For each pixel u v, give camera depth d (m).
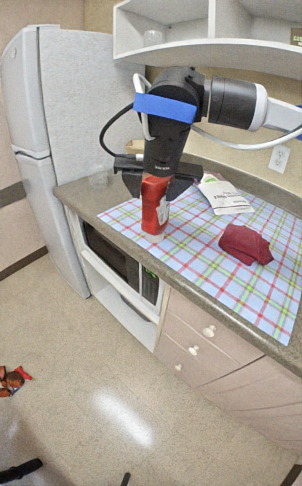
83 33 0.400
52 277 1.513
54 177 0.733
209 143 0.777
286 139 0.142
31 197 0.949
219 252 0.454
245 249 0.409
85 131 0.705
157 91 0.141
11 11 0.330
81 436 0.669
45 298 1.353
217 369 0.519
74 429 0.695
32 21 0.487
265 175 0.666
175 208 0.602
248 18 0.272
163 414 0.798
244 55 0.320
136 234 0.499
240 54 0.321
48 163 0.669
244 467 0.480
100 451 0.613
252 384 0.418
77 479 0.452
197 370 0.640
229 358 0.438
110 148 0.848
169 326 0.606
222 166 0.776
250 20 0.283
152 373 0.989
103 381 0.939
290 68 0.286
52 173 0.708
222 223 0.548
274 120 0.138
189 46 0.343
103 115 0.715
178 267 0.416
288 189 0.618
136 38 0.483
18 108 0.525
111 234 0.507
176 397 0.874
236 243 0.424
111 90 0.659
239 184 0.761
